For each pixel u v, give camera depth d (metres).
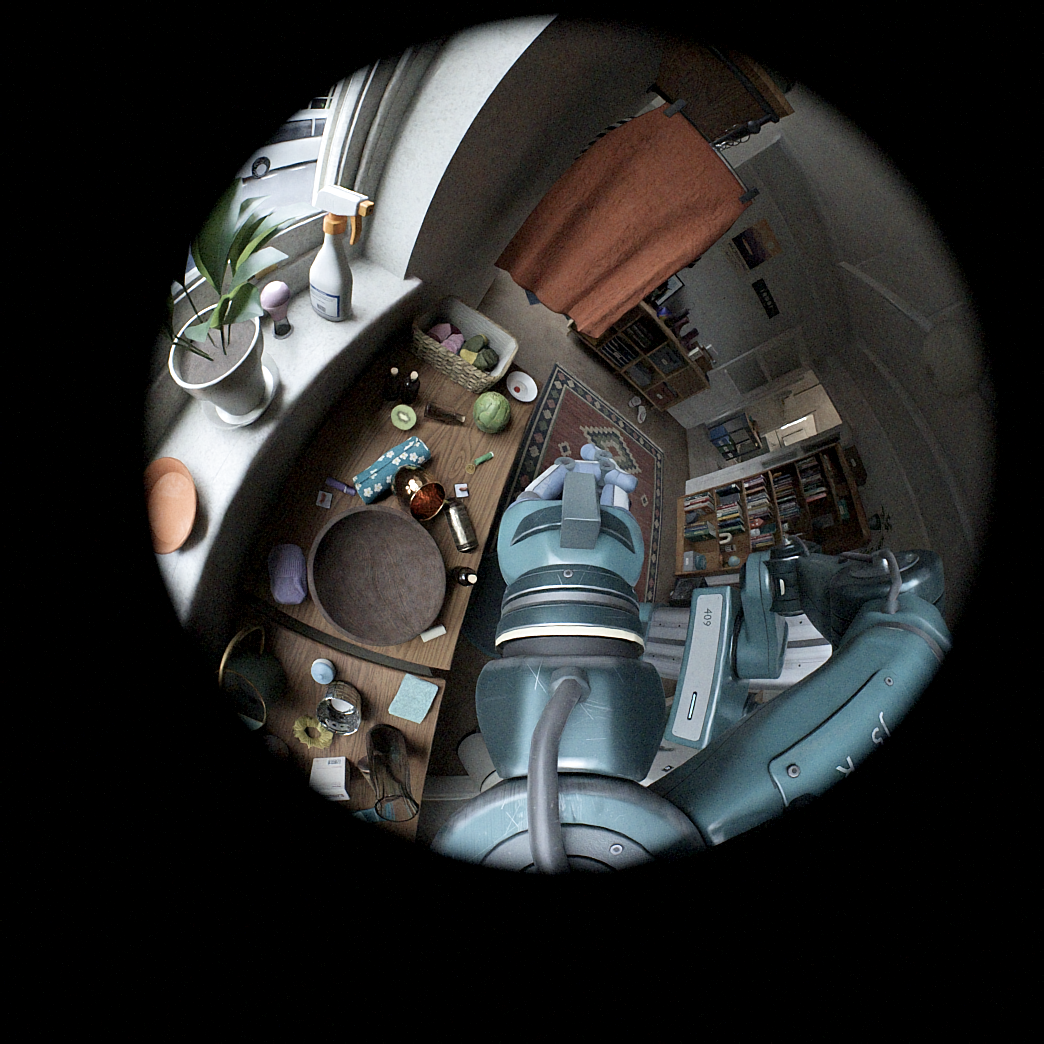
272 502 0.286
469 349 0.632
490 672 0.059
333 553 0.306
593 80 0.201
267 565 0.226
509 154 0.323
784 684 0.256
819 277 1.472
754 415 3.956
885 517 1.071
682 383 2.564
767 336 2.201
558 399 2.010
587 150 0.351
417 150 0.197
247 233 0.067
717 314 2.208
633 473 2.316
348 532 0.337
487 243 0.722
